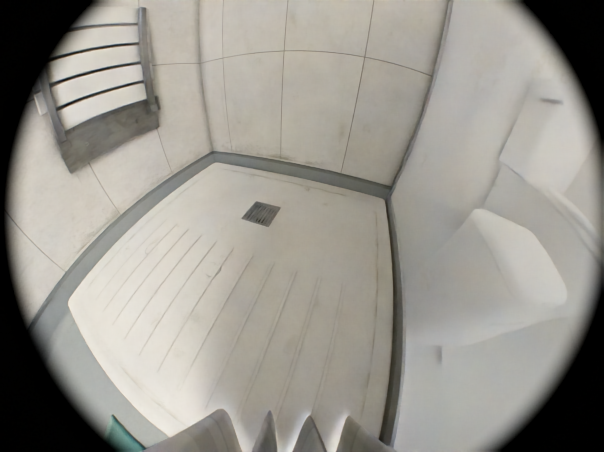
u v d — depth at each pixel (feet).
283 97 1.859
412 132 1.694
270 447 0.286
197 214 1.830
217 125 2.355
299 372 0.838
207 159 2.656
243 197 2.161
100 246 1.067
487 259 0.512
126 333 0.709
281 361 0.884
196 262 1.365
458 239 0.763
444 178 1.025
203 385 0.656
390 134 1.809
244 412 0.584
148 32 0.692
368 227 1.940
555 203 0.206
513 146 0.403
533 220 0.301
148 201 1.703
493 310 0.386
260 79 1.742
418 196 1.430
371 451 0.245
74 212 0.732
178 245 1.465
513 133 0.393
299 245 1.665
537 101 0.217
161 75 1.219
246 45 1.436
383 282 1.370
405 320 1.026
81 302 0.665
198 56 1.549
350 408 0.651
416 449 0.250
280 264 1.482
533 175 0.305
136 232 1.459
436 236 1.005
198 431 0.253
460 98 0.802
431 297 0.851
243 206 2.028
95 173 0.908
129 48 0.634
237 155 2.651
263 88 1.822
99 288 0.858
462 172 0.813
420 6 0.702
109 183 1.102
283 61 1.535
